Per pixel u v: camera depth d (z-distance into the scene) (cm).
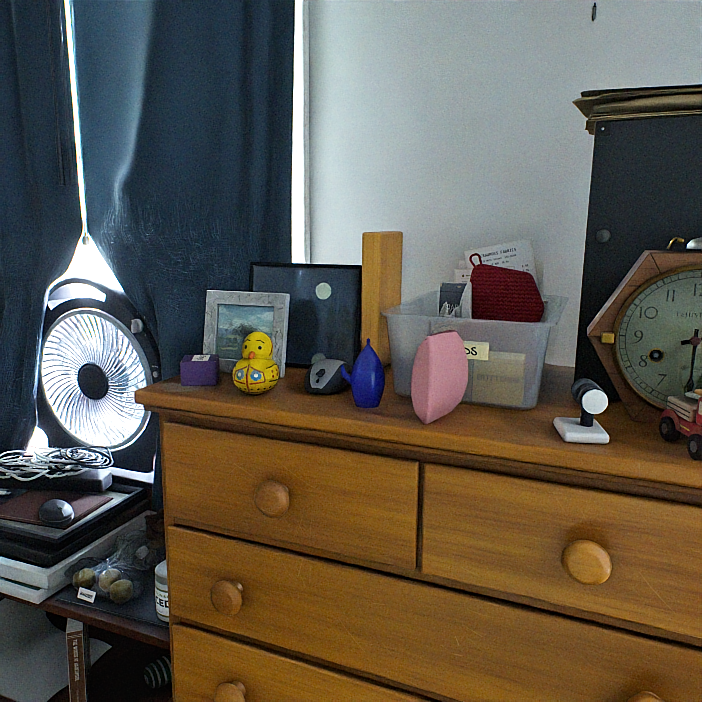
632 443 67.8
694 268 69.8
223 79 129.2
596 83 109.0
